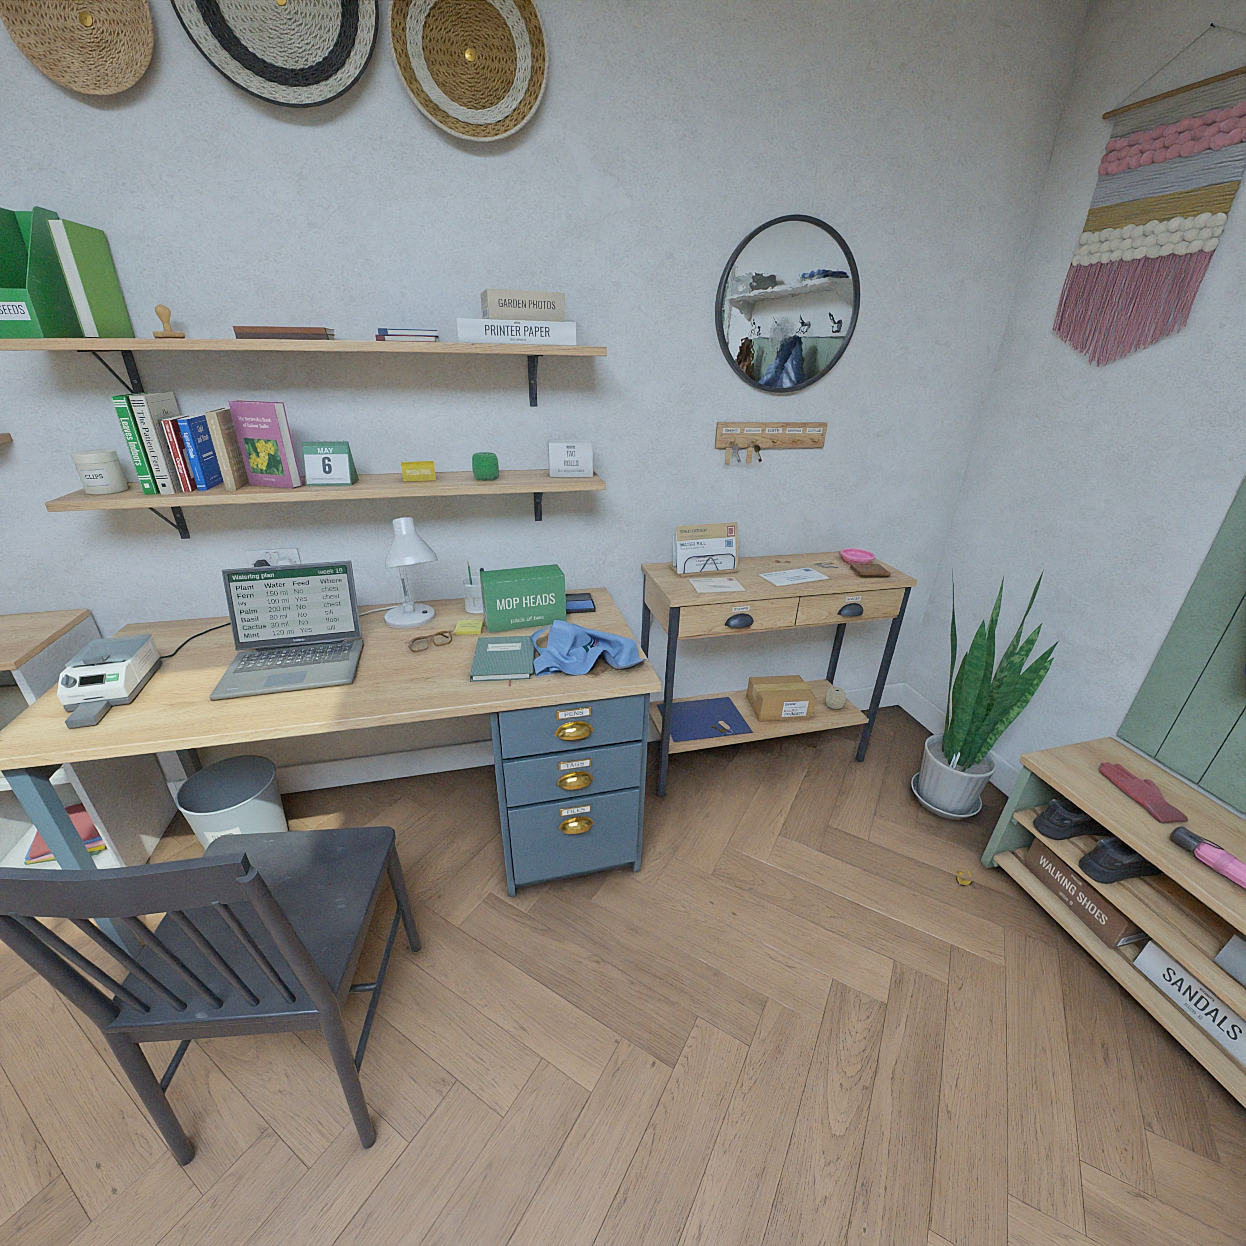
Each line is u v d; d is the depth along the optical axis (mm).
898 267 1785
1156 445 1558
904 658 2583
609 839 1661
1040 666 1726
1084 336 1700
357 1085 1064
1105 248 1602
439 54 1281
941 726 2436
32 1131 1118
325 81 1229
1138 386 1587
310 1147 1128
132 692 1289
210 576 1667
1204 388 1435
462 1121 1182
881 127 1592
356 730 2023
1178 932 1357
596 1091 1241
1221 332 1386
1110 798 1483
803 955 1546
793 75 1482
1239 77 1273
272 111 1256
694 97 1450
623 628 1709
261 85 1198
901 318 1863
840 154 1597
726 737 2075
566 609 1785
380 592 1824
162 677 1387
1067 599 1857
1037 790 1694
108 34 1125
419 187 1390
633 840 1689
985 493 2130
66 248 1154
